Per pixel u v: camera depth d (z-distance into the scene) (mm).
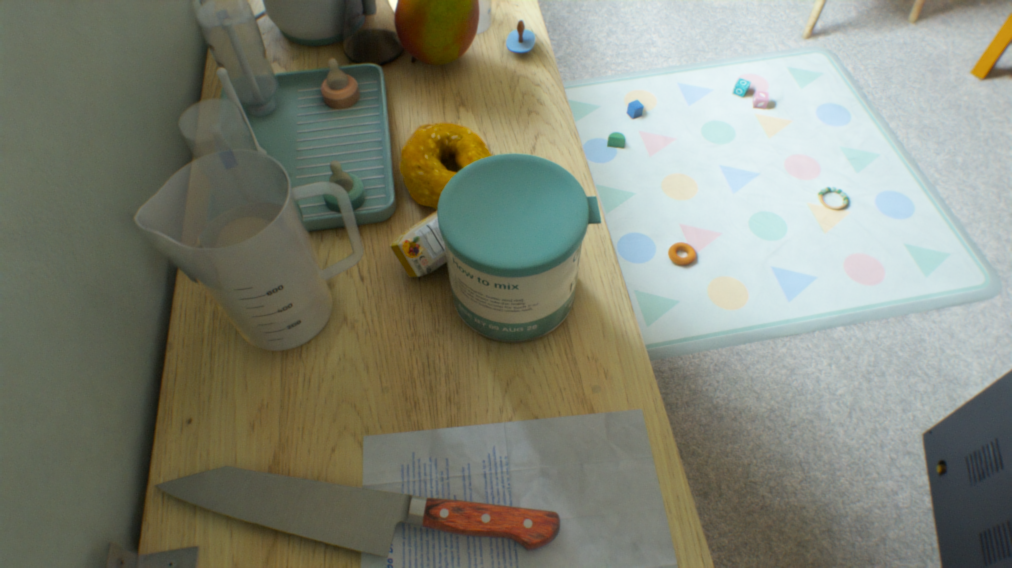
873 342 1649
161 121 754
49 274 504
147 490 572
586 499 559
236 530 552
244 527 553
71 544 485
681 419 1549
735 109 2106
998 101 2112
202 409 612
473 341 645
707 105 2119
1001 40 2060
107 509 538
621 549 537
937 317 1684
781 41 2299
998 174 1943
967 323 1673
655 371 1618
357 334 652
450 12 778
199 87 897
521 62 873
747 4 2419
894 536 1397
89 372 539
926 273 1749
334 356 639
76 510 497
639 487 564
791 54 2247
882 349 1638
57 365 498
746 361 1628
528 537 526
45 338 489
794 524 1414
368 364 634
